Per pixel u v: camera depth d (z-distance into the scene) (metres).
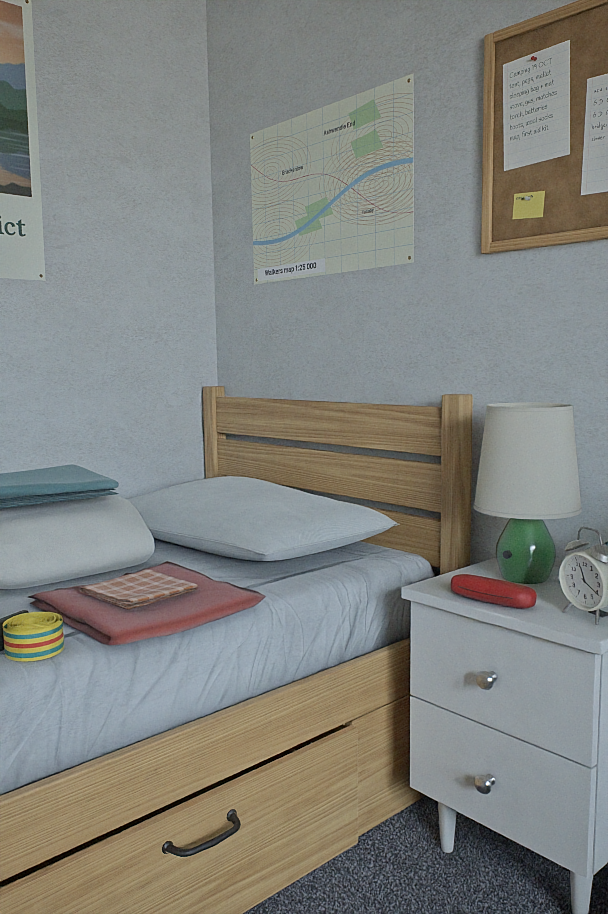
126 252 2.208
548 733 1.286
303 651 1.489
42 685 1.149
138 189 2.214
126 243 2.205
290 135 2.091
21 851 1.101
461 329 1.746
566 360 1.564
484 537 1.759
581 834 1.259
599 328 1.506
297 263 2.123
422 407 1.777
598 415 1.526
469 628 1.385
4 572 1.502
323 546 1.698
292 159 2.095
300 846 1.451
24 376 2.045
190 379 2.391
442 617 1.429
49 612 1.255
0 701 1.107
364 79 1.881
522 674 1.312
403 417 1.822
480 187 1.671
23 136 1.984
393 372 1.909
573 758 1.256
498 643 1.342
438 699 1.457
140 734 1.259
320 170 2.021
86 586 1.440
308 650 1.499
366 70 1.873
